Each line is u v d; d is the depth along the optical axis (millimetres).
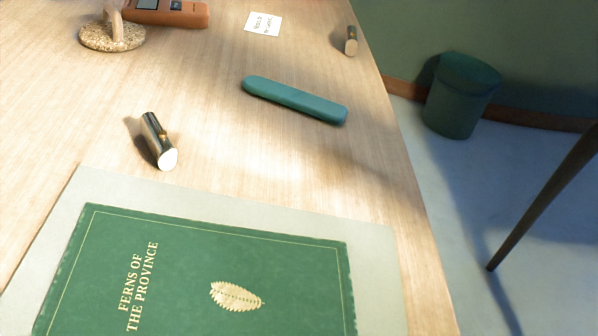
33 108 538
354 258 347
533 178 1702
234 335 296
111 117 522
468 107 1838
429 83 2160
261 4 823
